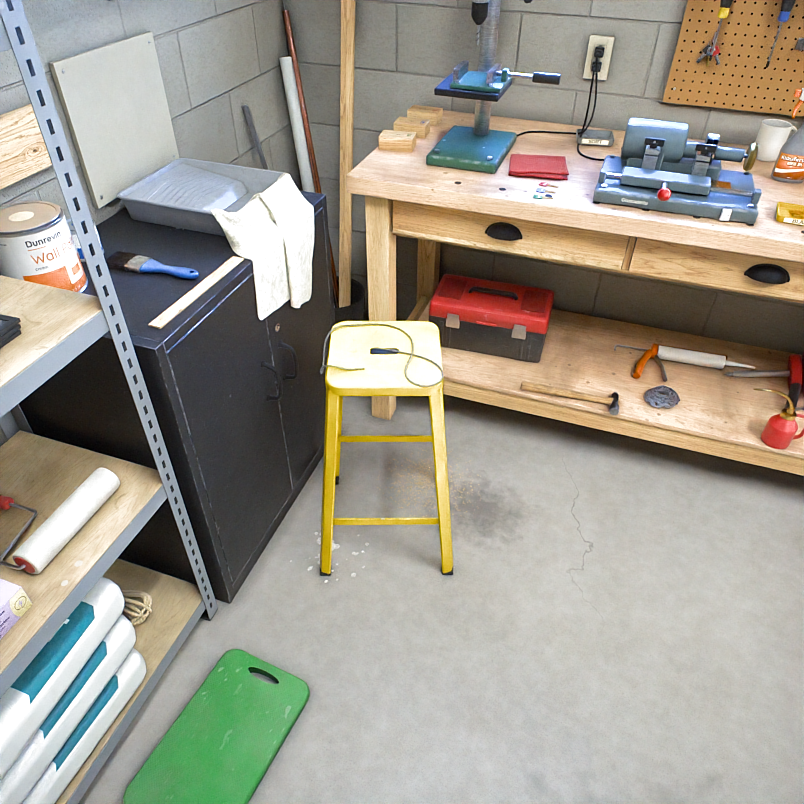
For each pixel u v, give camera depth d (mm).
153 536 1660
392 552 1900
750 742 1503
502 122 2096
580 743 1498
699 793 1421
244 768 1424
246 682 1571
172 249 1497
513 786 1428
